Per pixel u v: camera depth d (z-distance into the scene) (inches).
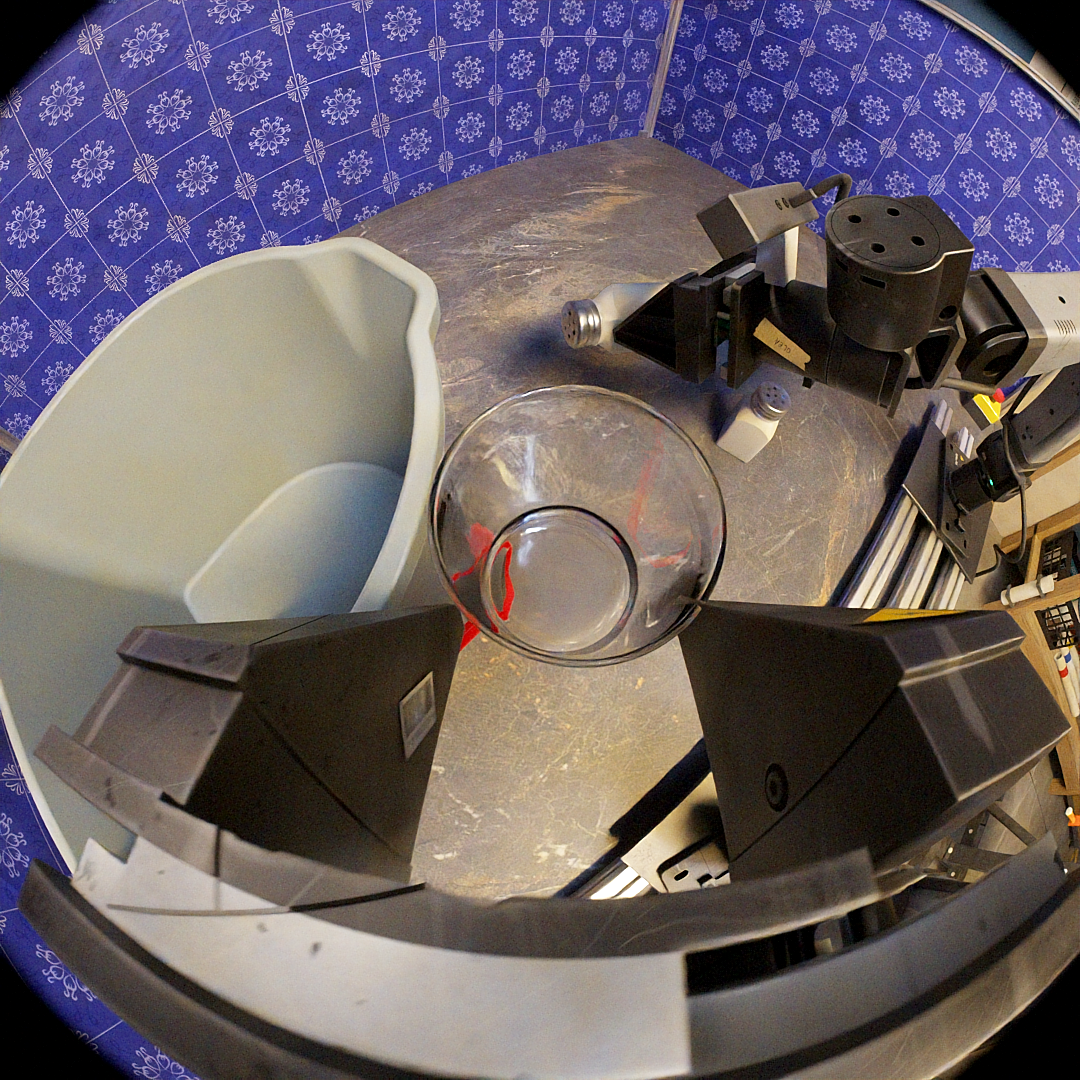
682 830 11.88
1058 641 34.84
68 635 7.00
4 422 11.00
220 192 14.50
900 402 20.87
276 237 19.66
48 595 6.93
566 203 24.56
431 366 6.48
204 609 14.44
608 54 20.33
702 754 14.09
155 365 8.46
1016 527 47.26
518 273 21.49
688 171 28.43
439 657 4.11
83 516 8.60
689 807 12.17
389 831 2.49
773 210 6.84
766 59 16.96
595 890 11.38
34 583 6.52
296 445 14.89
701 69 21.45
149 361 8.21
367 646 2.58
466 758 13.71
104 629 8.70
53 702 5.20
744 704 2.79
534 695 14.60
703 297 8.35
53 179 5.76
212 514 13.90
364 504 16.39
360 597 5.27
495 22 14.34
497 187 25.03
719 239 7.03
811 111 18.48
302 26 8.87
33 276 8.28
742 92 21.10
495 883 12.13
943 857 28.36
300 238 21.00
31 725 4.13
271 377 11.48
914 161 15.33
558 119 24.83
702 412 18.99
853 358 7.51
